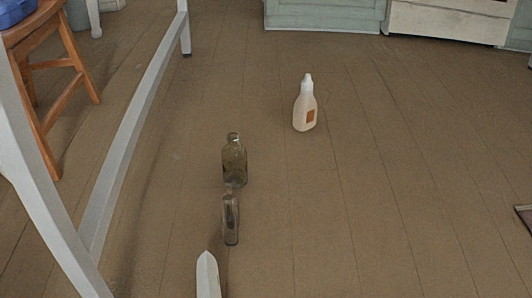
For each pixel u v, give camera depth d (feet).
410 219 2.909
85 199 3.087
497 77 5.104
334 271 2.548
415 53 5.598
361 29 6.166
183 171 3.400
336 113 4.151
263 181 3.297
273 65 5.096
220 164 3.476
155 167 3.441
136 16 7.096
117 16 7.212
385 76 4.898
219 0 7.733
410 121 4.041
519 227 2.732
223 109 4.214
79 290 1.792
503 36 5.634
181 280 2.489
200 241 2.773
